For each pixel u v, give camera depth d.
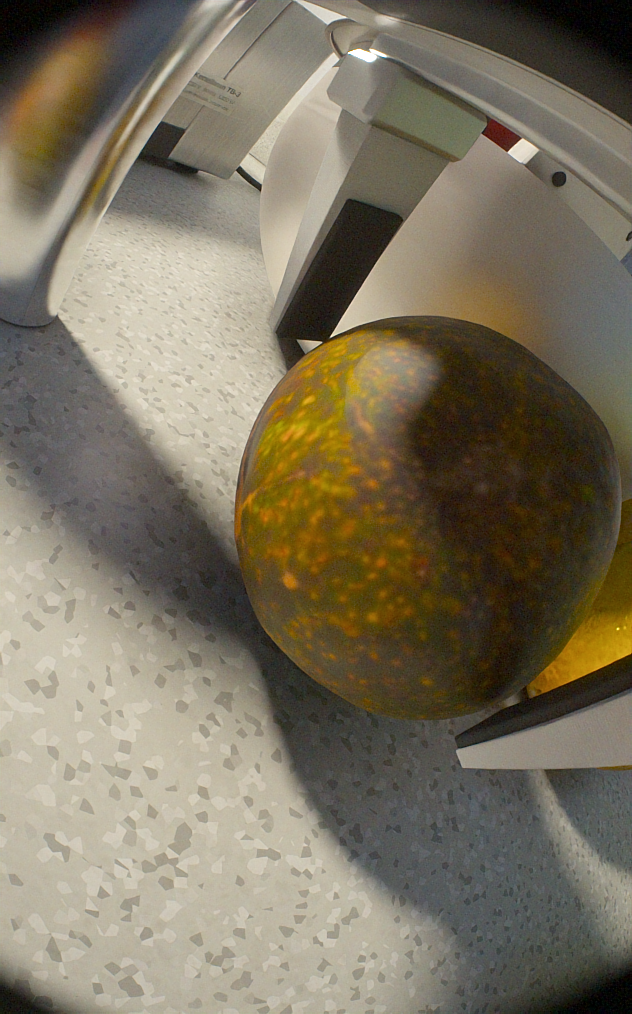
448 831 0.101
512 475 0.058
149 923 0.055
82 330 0.129
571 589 0.060
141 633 0.089
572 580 0.059
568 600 0.060
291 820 0.082
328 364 0.074
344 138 0.065
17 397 0.101
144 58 0.067
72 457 0.102
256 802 0.081
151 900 0.058
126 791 0.068
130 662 0.084
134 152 0.090
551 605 0.059
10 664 0.069
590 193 0.087
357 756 0.101
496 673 0.062
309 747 0.096
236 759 0.084
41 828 0.056
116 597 0.090
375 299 0.131
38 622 0.077
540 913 0.097
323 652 0.068
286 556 0.067
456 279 0.113
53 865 0.053
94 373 0.122
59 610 0.081
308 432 0.068
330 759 0.097
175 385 0.141
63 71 0.066
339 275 0.085
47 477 0.095
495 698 0.068
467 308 0.116
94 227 0.104
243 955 0.058
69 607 0.082
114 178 0.093
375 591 0.060
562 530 0.057
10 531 0.083
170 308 0.167
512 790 0.124
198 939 0.057
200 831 0.071
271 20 0.200
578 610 0.064
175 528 0.110
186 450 0.127
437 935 0.079
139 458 0.115
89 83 0.070
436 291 0.118
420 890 0.085
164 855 0.065
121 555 0.096
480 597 0.057
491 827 0.109
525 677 0.066
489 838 0.106
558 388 0.064
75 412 0.110
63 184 0.087
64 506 0.094
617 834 0.143
